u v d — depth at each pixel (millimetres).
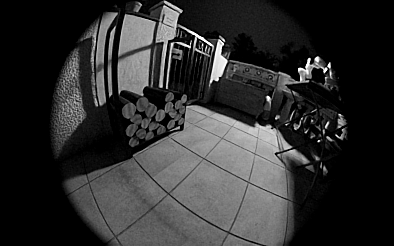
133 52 539
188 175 548
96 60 351
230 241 247
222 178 556
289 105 1313
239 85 1567
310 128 1169
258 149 865
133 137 513
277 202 400
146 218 292
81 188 255
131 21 373
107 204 272
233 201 428
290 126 1653
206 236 269
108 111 538
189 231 283
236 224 318
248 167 655
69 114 316
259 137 1075
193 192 456
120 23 197
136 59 590
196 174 559
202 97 1756
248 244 222
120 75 550
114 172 431
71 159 343
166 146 722
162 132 703
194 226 306
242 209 387
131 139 505
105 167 432
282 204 382
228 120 1342
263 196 448
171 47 769
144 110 509
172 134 864
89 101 427
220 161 679
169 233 261
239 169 632
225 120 1323
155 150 664
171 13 537
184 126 1014
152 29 536
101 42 312
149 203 357
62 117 272
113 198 311
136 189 397
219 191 478
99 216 205
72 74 254
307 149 1006
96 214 204
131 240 186
